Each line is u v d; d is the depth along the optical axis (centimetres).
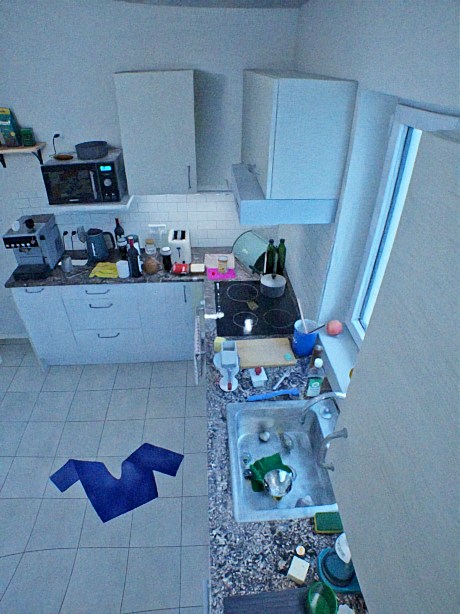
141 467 234.7
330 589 97.8
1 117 214.8
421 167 41.8
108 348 292.5
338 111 133.8
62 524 202.7
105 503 214.3
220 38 206.7
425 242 42.3
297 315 217.6
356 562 64.2
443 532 39.4
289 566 111.0
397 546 49.4
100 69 212.3
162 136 210.7
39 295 257.5
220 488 133.0
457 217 36.0
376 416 56.9
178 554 192.1
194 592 177.0
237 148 248.5
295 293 236.6
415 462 45.2
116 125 233.8
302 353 188.5
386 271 52.4
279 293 231.7
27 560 188.4
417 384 45.0
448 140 36.6
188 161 220.5
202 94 226.0
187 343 294.6
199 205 270.8
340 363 169.1
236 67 217.1
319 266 184.9
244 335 202.7
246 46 210.0
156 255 279.6
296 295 234.1
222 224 281.2
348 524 68.5
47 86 215.7
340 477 73.5
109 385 291.6
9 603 177.6
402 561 48.3
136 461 236.2
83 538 197.0
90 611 171.9
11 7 198.3
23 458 236.6
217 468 139.5
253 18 201.8
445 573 40.2
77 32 201.6
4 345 328.5
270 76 138.6
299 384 174.2
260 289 240.6
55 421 262.5
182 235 274.4
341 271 173.9
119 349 293.9
